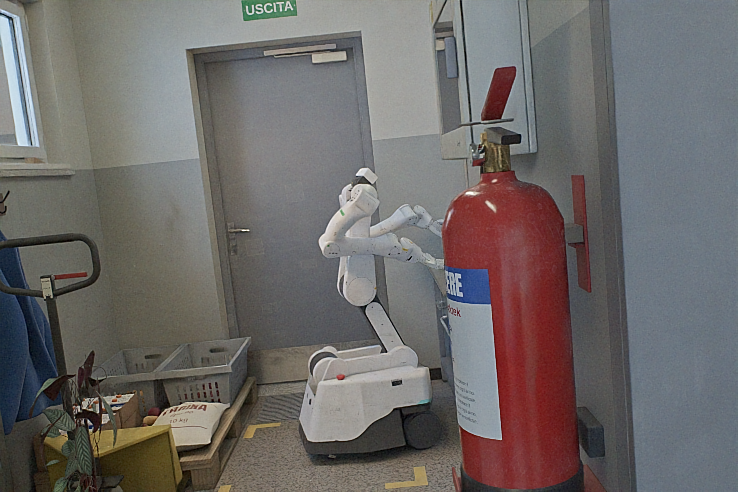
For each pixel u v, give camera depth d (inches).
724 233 26.79
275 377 176.45
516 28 38.83
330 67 167.26
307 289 173.76
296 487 117.97
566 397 31.48
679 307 27.14
